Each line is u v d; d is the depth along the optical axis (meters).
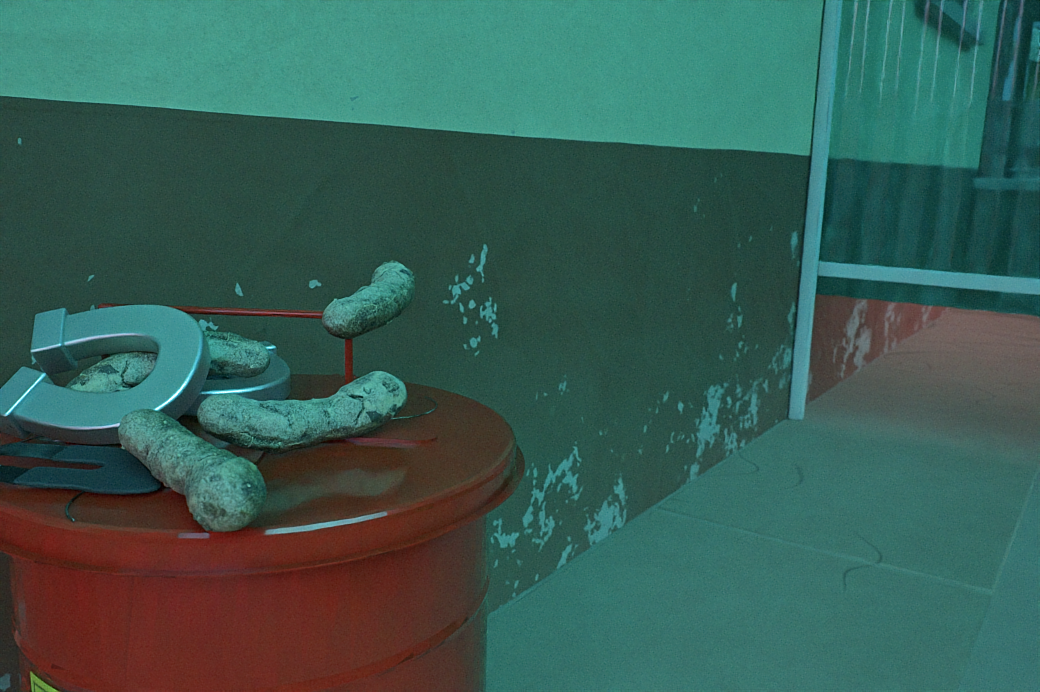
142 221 0.706
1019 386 2.594
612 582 1.305
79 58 0.648
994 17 3.947
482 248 1.079
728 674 1.074
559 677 1.059
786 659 1.111
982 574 1.361
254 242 0.799
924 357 2.972
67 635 0.474
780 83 1.845
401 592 0.499
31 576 0.484
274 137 0.801
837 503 1.638
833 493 1.688
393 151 0.930
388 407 0.571
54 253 0.652
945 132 3.376
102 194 0.676
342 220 0.883
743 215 1.774
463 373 1.082
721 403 1.815
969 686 1.067
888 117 2.627
